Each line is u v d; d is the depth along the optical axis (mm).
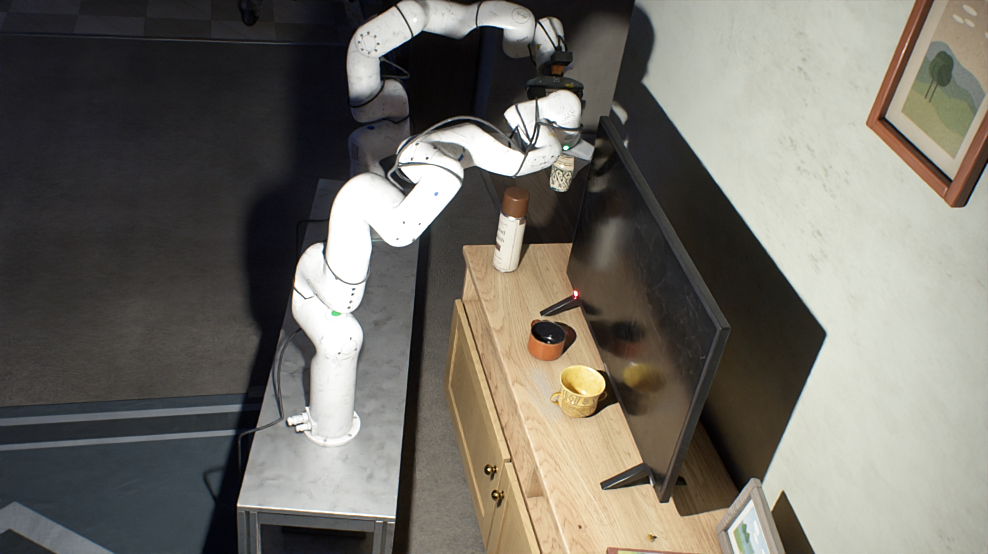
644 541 1831
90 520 2368
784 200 1809
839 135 1639
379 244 2690
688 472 1990
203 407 2715
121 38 4494
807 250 1741
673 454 1774
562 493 1899
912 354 1478
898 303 1505
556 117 1931
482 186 3879
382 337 2379
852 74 1600
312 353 2299
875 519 1576
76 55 4300
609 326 2096
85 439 2567
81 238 3260
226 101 4151
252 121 4045
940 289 1414
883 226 1535
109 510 2399
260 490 1955
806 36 1724
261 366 2886
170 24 4687
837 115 1643
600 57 3886
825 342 1696
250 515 1937
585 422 2066
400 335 2394
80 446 2546
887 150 1520
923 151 1430
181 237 3340
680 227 2235
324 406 2023
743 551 1781
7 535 2303
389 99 2528
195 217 3445
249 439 2644
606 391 2092
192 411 2698
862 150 1580
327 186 2891
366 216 1805
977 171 1325
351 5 4545
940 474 1426
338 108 4238
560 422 2056
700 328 1657
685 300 1715
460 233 3591
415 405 2843
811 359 1739
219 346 2931
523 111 1932
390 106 2537
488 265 2475
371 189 1803
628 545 1819
